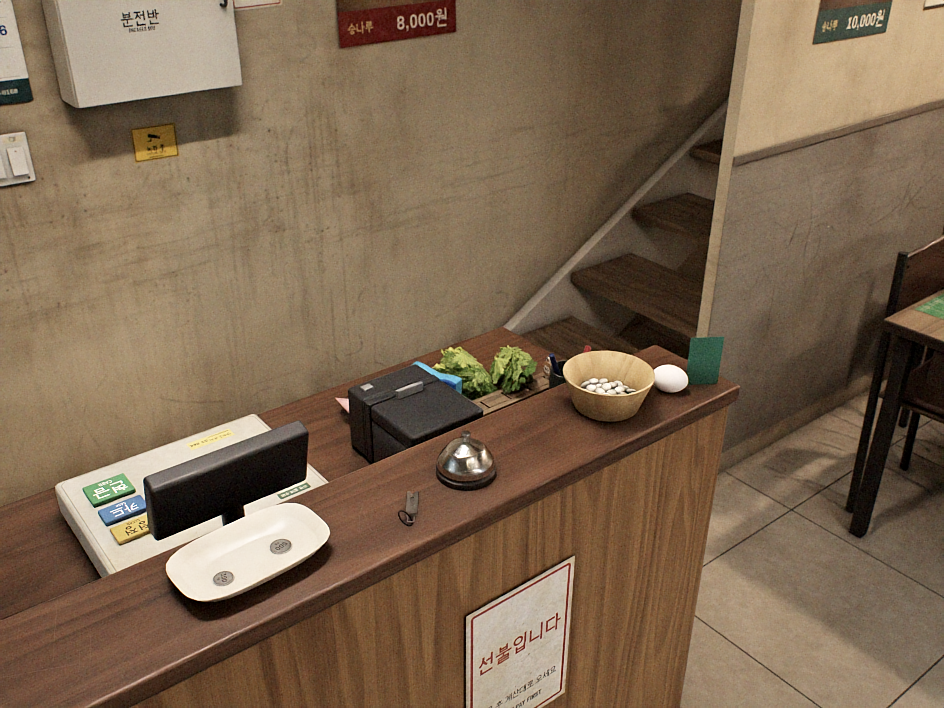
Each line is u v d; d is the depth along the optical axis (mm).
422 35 2784
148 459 1416
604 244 3620
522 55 3059
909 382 2662
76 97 2131
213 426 2862
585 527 1389
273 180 2665
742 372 2879
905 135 2945
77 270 2412
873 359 3446
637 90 3466
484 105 3041
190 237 2573
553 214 3441
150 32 2175
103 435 2641
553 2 3055
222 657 1006
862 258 3084
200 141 2485
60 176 2295
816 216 2796
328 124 2707
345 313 3013
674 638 1724
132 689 945
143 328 2591
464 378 1689
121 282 2499
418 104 2877
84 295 2449
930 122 3015
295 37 2539
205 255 2623
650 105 3543
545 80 3164
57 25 2074
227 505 1213
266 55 2507
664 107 3598
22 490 2552
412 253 3092
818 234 2844
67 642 996
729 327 2730
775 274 2777
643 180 3687
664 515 1523
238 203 2625
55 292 2398
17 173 2212
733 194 2484
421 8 2747
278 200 2701
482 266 3316
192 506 1171
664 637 1697
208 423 2847
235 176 2587
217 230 2616
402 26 2730
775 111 2463
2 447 2469
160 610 1039
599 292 3464
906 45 2746
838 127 2686
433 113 2925
